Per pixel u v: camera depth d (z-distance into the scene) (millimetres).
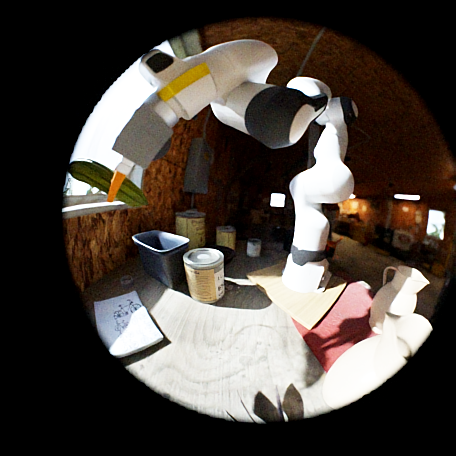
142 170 346
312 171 302
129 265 259
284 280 376
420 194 1669
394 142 834
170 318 163
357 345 68
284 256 641
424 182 1010
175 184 682
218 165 1651
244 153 2852
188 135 676
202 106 96
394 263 2180
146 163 83
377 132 895
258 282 369
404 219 2638
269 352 140
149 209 450
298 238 348
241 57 50
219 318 215
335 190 239
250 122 121
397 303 98
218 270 270
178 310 197
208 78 60
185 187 796
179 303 220
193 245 526
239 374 83
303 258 328
